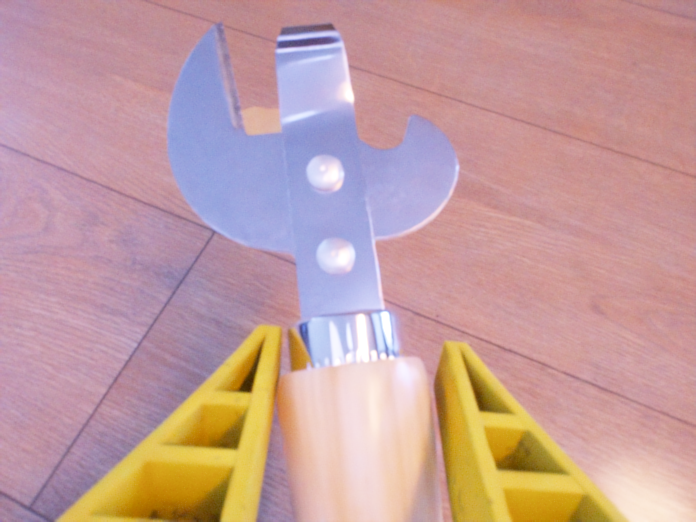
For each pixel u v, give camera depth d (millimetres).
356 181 101
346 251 95
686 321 186
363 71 247
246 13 266
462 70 248
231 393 76
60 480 158
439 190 102
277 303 188
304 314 94
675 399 173
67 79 242
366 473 77
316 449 79
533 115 234
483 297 190
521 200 211
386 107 235
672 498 158
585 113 235
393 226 100
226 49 110
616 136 228
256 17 265
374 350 85
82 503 59
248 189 101
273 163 102
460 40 258
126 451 163
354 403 79
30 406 169
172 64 248
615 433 167
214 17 265
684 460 163
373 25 263
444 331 183
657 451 164
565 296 190
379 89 241
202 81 107
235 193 101
